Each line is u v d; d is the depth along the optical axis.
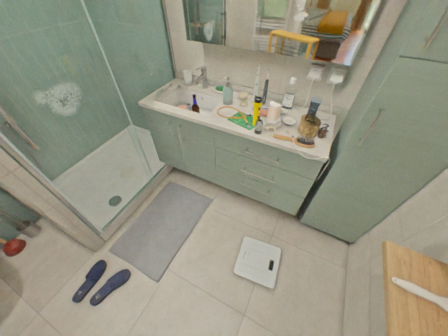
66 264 1.483
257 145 1.197
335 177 1.172
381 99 0.813
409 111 0.796
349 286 1.324
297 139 1.104
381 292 0.998
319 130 1.172
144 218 1.736
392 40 0.859
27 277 1.425
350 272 1.384
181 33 1.437
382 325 0.910
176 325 1.234
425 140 0.837
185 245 1.579
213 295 1.343
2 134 0.843
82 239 1.386
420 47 0.667
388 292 0.618
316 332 1.207
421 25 0.633
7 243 1.490
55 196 1.120
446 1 0.573
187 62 1.574
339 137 1.239
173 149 1.646
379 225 1.240
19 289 1.373
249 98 1.453
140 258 1.505
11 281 1.407
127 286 1.382
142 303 1.313
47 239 1.616
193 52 1.493
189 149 1.543
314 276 1.419
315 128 1.090
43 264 1.484
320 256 1.514
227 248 1.561
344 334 1.180
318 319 1.251
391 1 0.886
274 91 1.407
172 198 1.881
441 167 0.877
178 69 1.658
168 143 1.622
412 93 0.755
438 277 0.642
